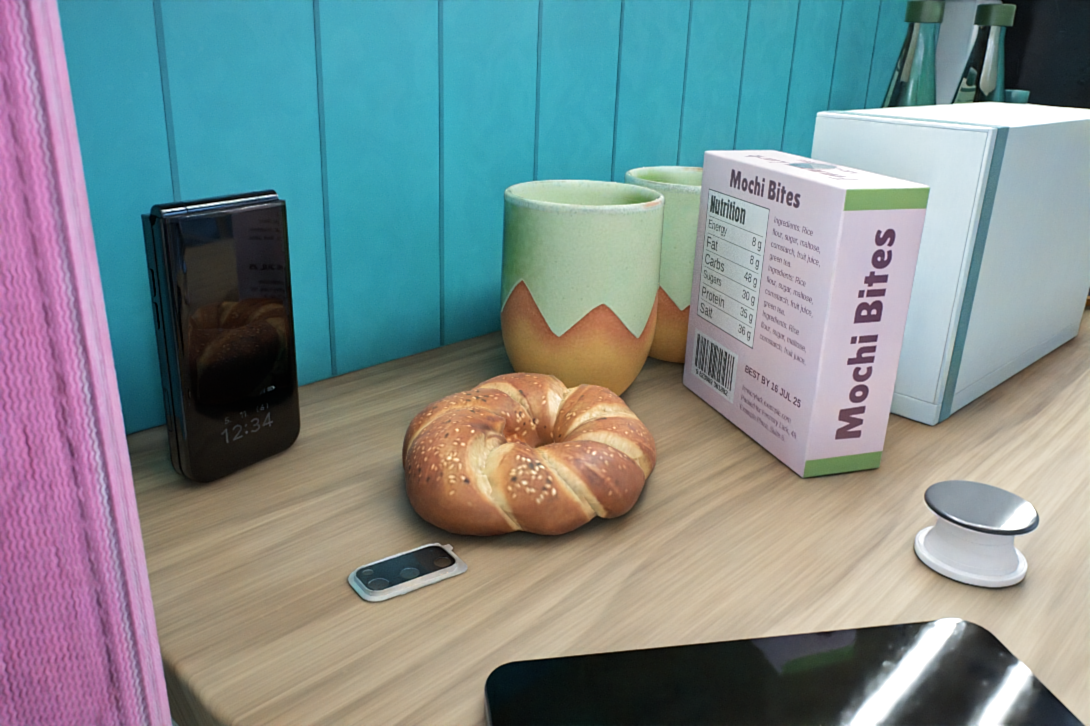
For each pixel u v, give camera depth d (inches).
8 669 4.53
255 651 10.97
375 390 19.08
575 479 13.53
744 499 15.07
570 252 16.87
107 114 14.84
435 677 10.64
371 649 11.08
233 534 13.48
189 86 15.71
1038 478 16.18
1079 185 20.84
